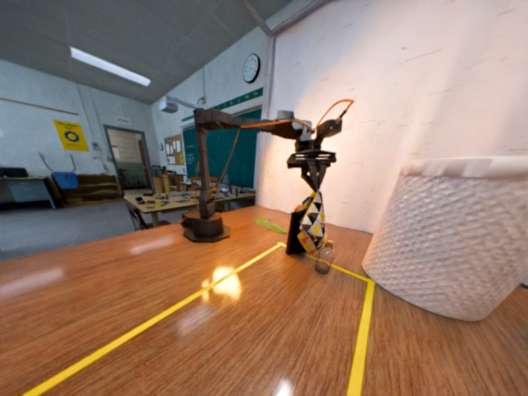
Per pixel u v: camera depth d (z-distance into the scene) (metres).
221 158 3.055
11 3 1.811
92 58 2.598
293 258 0.487
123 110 4.266
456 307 0.292
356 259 0.499
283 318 0.287
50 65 2.957
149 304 0.302
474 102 0.473
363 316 0.298
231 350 0.232
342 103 0.690
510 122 0.437
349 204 0.760
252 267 0.432
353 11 0.598
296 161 0.418
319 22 0.674
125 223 2.868
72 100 3.575
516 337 0.272
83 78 3.353
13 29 2.171
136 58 2.648
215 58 2.539
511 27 0.409
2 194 3.252
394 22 0.532
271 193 1.072
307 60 0.735
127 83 3.474
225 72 2.472
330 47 0.673
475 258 0.259
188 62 2.687
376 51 0.578
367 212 0.728
